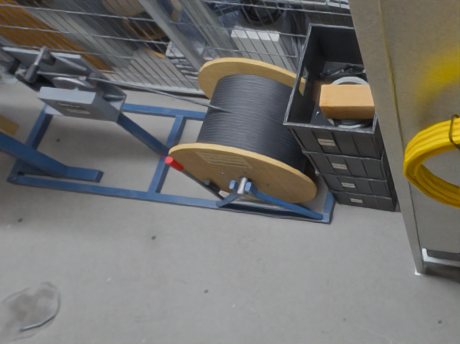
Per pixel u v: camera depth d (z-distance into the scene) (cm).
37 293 209.3
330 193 221.1
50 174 226.4
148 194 221.9
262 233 218.4
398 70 61.1
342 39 163.4
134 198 223.0
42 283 210.9
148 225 220.4
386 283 209.2
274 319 204.0
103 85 176.0
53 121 241.8
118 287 209.9
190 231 219.1
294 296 207.5
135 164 232.2
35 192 227.3
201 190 226.7
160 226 220.2
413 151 68.7
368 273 210.9
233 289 209.0
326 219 216.4
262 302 206.7
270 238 217.4
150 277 211.4
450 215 120.7
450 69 59.3
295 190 195.0
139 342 201.1
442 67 59.1
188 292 208.7
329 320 203.6
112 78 251.1
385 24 52.7
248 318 204.3
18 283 211.1
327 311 205.0
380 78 62.1
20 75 167.3
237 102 177.5
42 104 245.6
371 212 221.6
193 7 183.5
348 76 172.4
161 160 228.4
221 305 206.4
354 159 164.6
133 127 202.8
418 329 201.7
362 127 166.0
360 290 208.2
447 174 93.7
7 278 211.9
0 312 206.4
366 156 162.3
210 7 186.0
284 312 205.0
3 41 217.7
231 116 175.1
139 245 216.9
